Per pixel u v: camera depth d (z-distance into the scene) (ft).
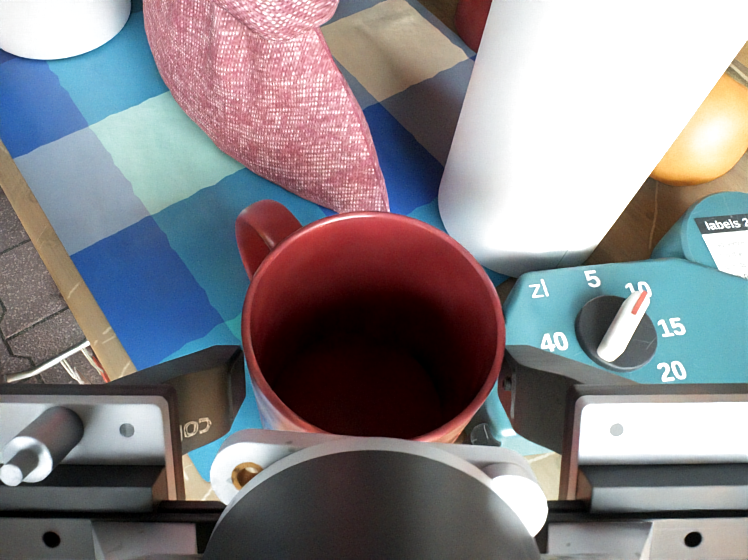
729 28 0.597
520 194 0.849
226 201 1.058
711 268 0.910
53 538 0.377
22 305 4.028
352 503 0.252
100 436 0.389
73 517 0.367
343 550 0.223
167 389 0.408
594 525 0.362
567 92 0.687
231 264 0.996
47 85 1.160
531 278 0.871
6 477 0.331
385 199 1.008
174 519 0.366
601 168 0.770
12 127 1.105
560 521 0.364
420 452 0.299
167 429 0.396
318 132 0.935
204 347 0.921
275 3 0.800
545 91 0.704
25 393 0.400
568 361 0.571
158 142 1.113
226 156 1.107
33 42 1.146
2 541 0.369
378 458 0.287
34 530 0.367
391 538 0.230
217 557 0.260
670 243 0.980
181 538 0.351
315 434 0.341
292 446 0.326
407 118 1.191
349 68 1.248
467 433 0.872
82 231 1.006
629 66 0.633
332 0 0.845
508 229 0.918
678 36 0.595
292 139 0.959
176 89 1.077
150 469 0.388
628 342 0.815
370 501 0.253
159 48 1.078
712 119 0.986
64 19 1.124
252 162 1.031
